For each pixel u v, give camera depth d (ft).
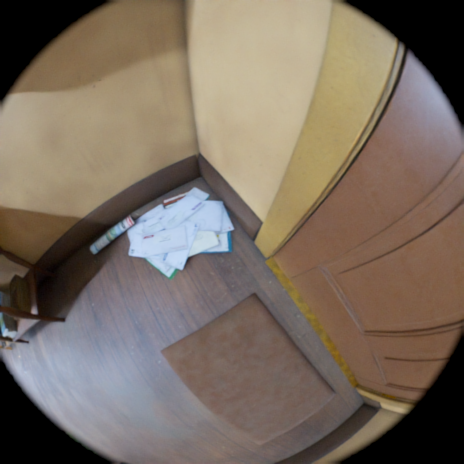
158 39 0.595
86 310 1.620
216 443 0.698
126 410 0.879
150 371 1.339
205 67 0.920
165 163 2.135
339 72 0.273
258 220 1.787
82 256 2.021
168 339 1.583
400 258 0.475
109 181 1.737
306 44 0.279
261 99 0.785
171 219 2.265
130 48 0.542
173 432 0.782
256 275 1.977
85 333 1.438
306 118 0.583
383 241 0.582
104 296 1.764
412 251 0.389
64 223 1.576
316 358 1.410
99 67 0.529
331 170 0.642
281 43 0.357
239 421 0.973
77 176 1.316
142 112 1.300
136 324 1.636
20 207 0.758
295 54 0.371
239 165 1.545
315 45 0.254
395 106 0.194
